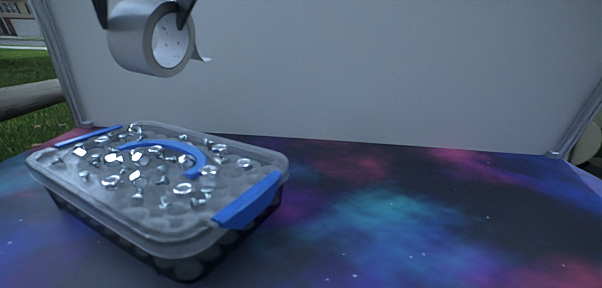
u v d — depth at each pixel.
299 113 0.555
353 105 0.539
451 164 0.505
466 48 0.462
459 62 0.477
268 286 0.244
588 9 0.410
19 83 3.857
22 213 0.305
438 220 0.346
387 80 0.506
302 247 0.295
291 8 0.446
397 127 0.559
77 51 0.500
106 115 0.579
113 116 0.579
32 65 5.872
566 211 0.369
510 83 0.490
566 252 0.290
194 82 0.529
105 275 0.237
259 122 0.570
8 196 0.334
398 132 0.565
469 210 0.368
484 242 0.306
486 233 0.322
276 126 0.573
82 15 0.461
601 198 0.407
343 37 0.468
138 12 0.223
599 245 0.303
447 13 0.432
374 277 0.259
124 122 0.587
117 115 0.577
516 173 0.482
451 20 0.437
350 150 0.541
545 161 0.542
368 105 0.537
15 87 0.498
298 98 0.537
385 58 0.484
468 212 0.364
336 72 0.505
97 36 0.482
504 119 0.532
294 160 0.489
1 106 0.460
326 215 0.350
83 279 0.230
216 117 0.569
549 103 0.505
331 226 0.330
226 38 0.479
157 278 0.241
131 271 0.245
